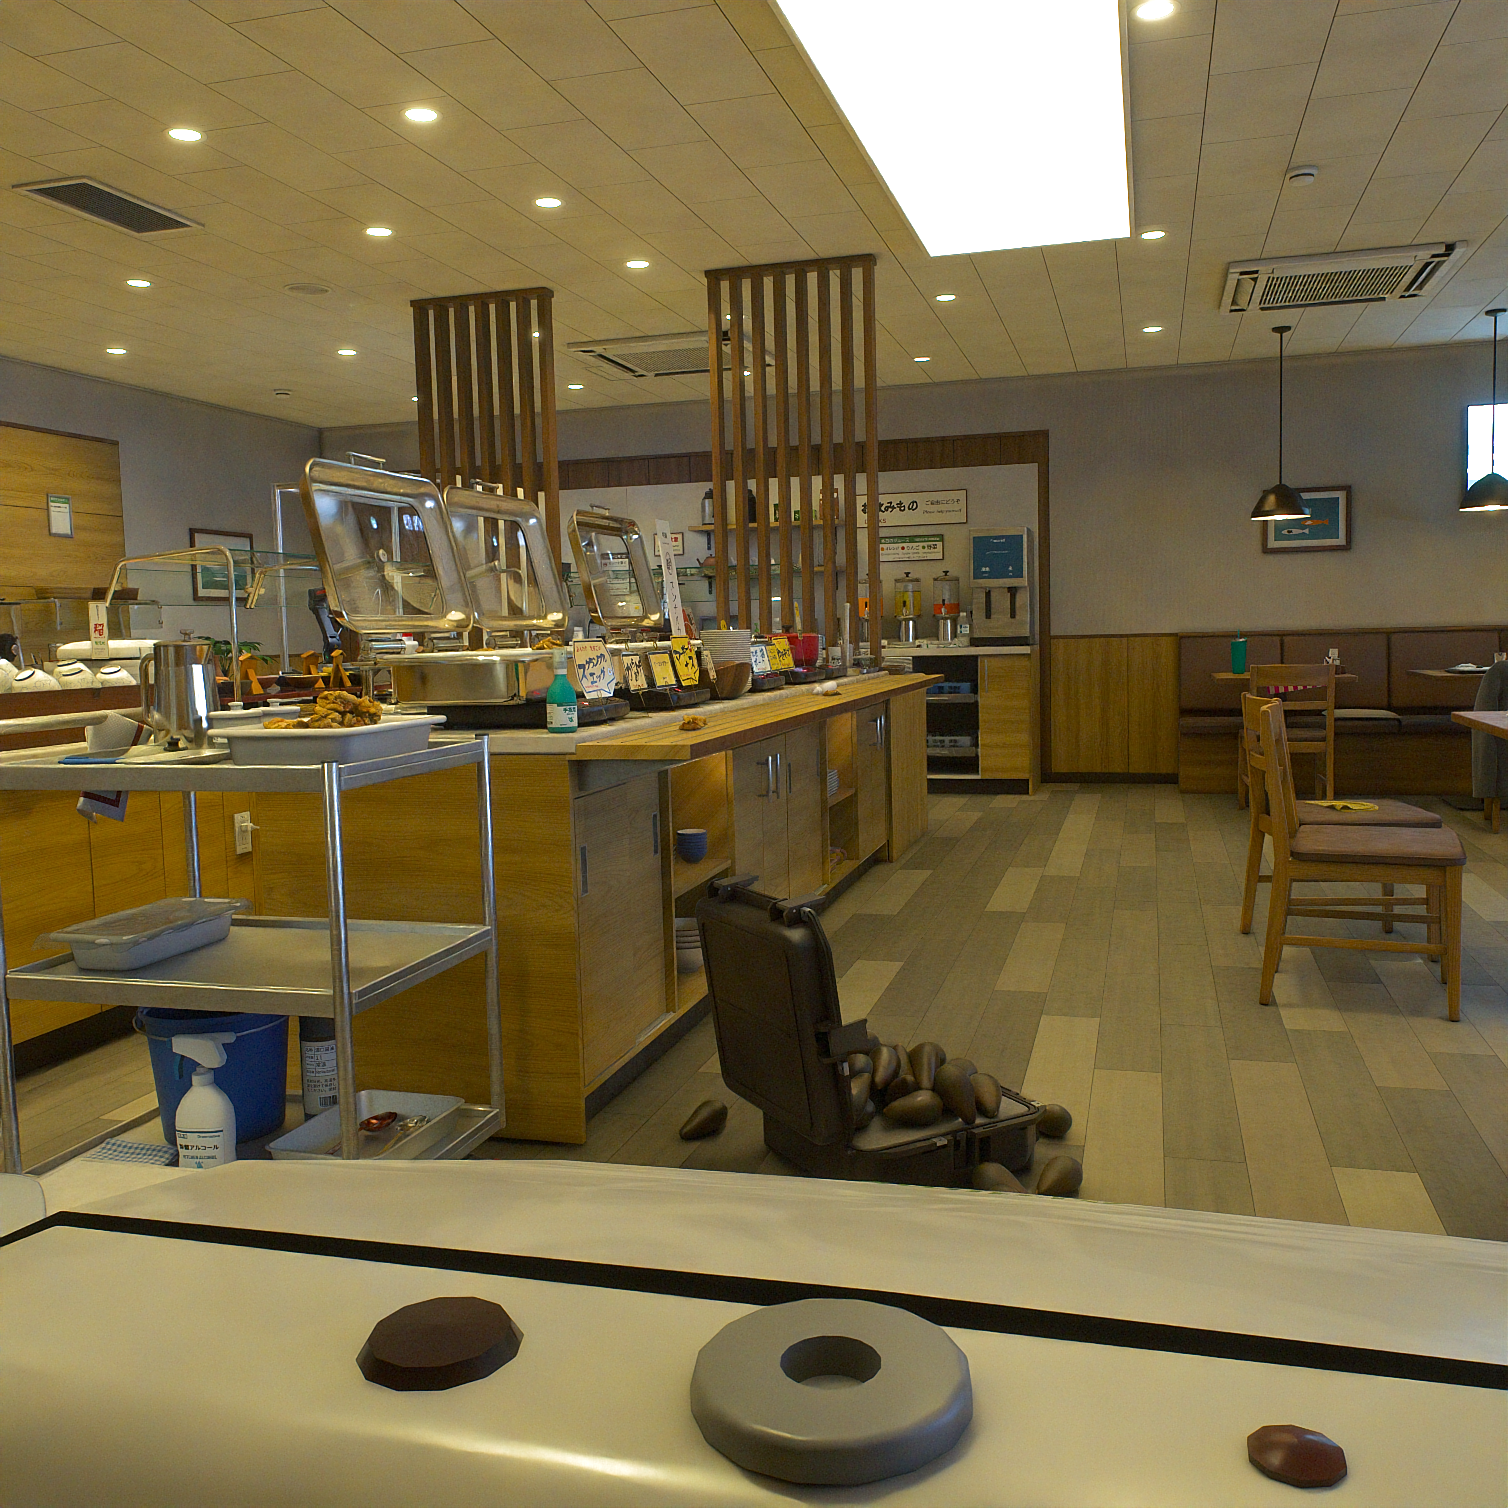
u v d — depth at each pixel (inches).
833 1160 99.04
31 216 194.86
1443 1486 3.72
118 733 97.73
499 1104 98.11
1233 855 237.18
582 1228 5.72
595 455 375.35
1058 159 179.40
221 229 203.35
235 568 360.21
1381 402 321.16
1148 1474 3.80
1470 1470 3.78
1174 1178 101.35
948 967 165.20
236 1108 93.46
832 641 233.62
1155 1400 4.16
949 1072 100.52
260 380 321.92
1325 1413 4.07
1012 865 233.11
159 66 145.37
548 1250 5.36
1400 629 321.59
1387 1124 110.91
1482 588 318.86
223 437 356.40
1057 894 207.45
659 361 304.97
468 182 185.18
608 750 106.13
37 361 293.90
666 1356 4.49
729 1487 3.83
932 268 236.40
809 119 165.46
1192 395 332.31
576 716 108.95
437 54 144.20
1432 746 306.81
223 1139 86.01
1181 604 337.29
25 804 130.61
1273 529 329.57
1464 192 201.25
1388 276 244.74
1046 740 349.13
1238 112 166.86
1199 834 261.01
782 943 93.34
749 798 156.24
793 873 175.68
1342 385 323.10
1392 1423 4.01
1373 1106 115.03
